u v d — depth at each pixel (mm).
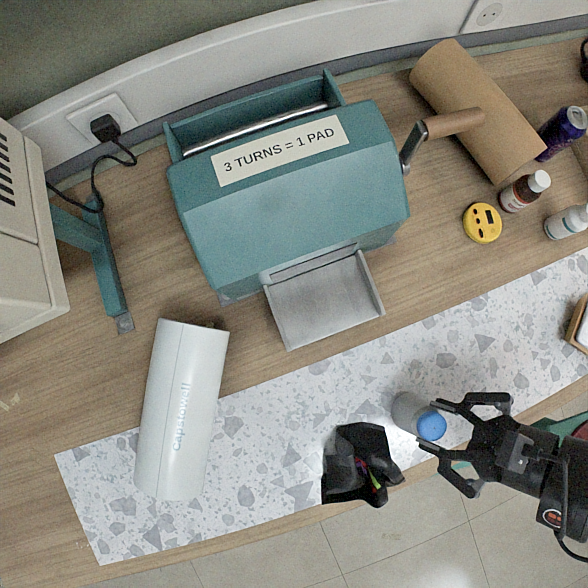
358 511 1347
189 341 447
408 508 1351
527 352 558
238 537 521
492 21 518
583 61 601
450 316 561
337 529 1338
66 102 409
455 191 583
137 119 502
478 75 487
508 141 486
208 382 463
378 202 405
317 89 551
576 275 573
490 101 484
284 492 529
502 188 586
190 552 516
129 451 530
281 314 521
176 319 553
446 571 1323
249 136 376
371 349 553
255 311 557
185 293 557
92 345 546
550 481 288
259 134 376
